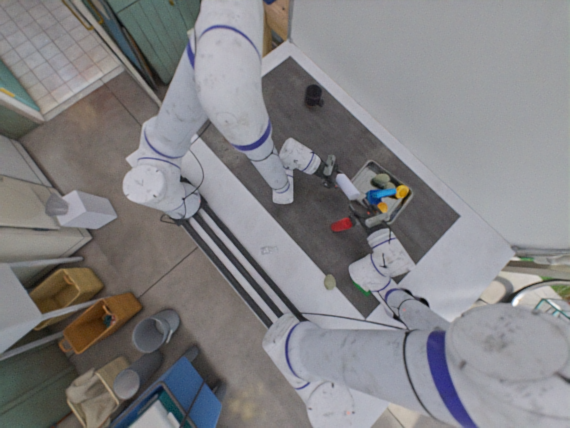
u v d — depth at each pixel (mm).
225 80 279
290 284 930
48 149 1927
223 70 276
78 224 1602
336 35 940
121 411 1554
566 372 160
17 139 1931
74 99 2031
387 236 687
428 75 767
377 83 948
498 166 797
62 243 1558
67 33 2173
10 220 1245
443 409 242
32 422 1238
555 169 672
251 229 972
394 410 1604
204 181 1010
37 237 1358
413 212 1008
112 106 2028
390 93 932
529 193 778
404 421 1592
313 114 1095
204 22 296
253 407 1582
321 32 989
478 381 196
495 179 838
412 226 995
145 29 1568
